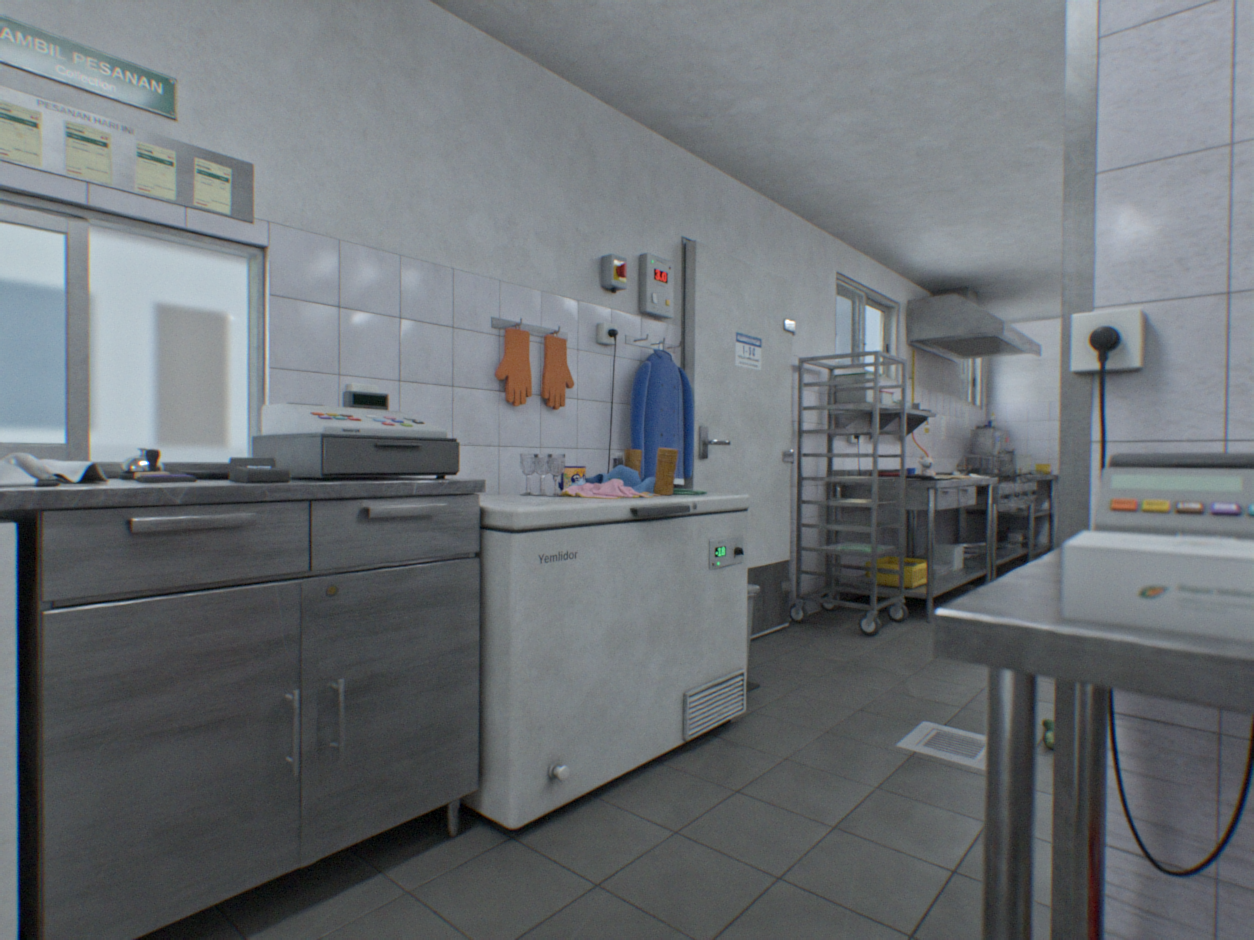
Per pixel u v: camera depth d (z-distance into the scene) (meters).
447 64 2.329
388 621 1.581
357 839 1.532
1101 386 0.974
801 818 1.891
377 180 2.144
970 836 1.807
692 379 3.310
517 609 1.738
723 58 2.585
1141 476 0.736
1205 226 0.955
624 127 3.013
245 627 1.349
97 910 1.178
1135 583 0.524
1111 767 1.027
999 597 0.633
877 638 3.827
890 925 1.457
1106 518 0.715
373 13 2.126
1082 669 0.510
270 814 1.391
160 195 1.702
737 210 3.715
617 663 2.027
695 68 2.652
